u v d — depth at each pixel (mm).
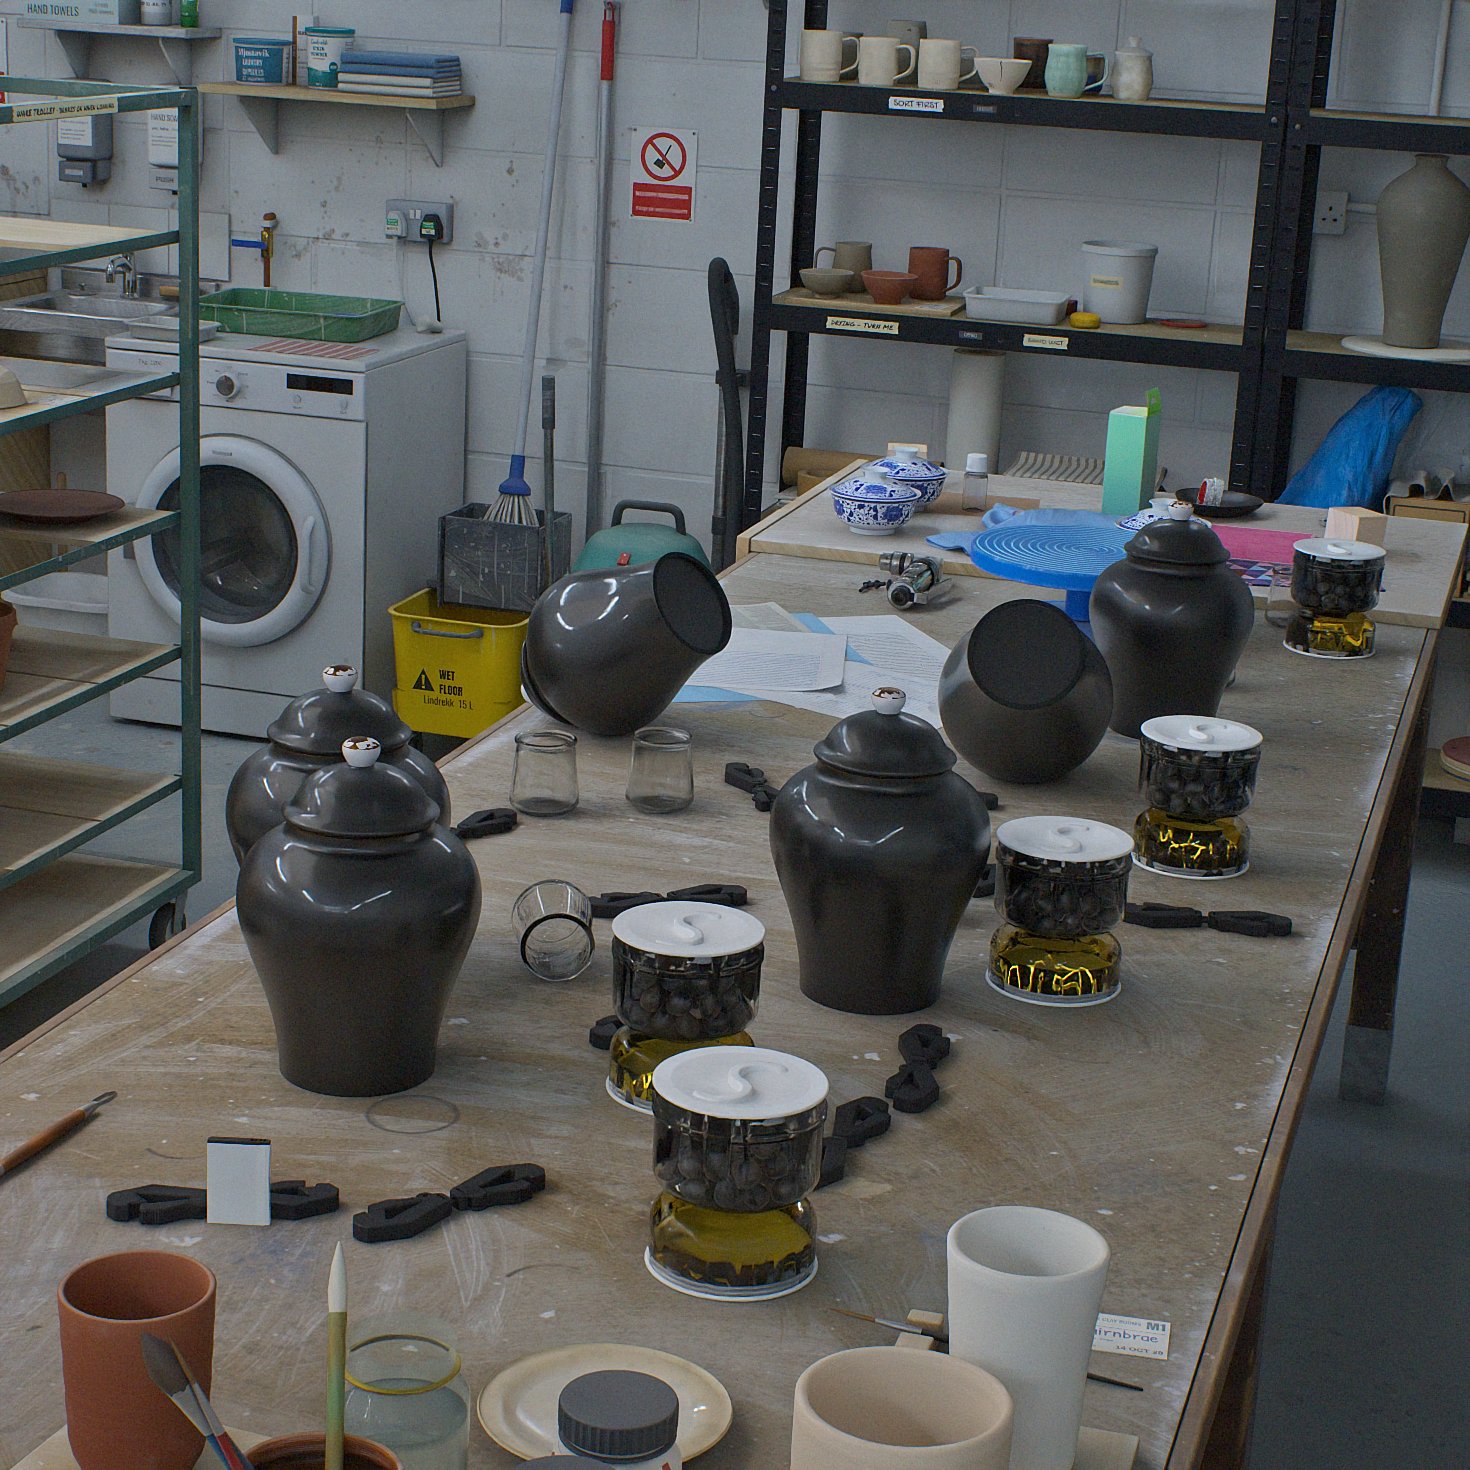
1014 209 5919
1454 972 5092
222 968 2332
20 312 6266
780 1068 1852
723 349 5846
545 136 6183
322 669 6006
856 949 2277
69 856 4874
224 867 5318
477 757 2944
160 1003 2252
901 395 6096
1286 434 5712
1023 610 2838
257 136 6387
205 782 5819
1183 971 2434
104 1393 1511
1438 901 5469
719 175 6089
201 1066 2135
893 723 2271
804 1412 1485
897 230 6004
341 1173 1968
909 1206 1961
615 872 2613
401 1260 1847
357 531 5899
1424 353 5346
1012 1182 2007
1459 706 5907
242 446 5887
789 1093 1821
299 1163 1980
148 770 5879
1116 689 3132
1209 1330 1821
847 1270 1864
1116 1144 2079
